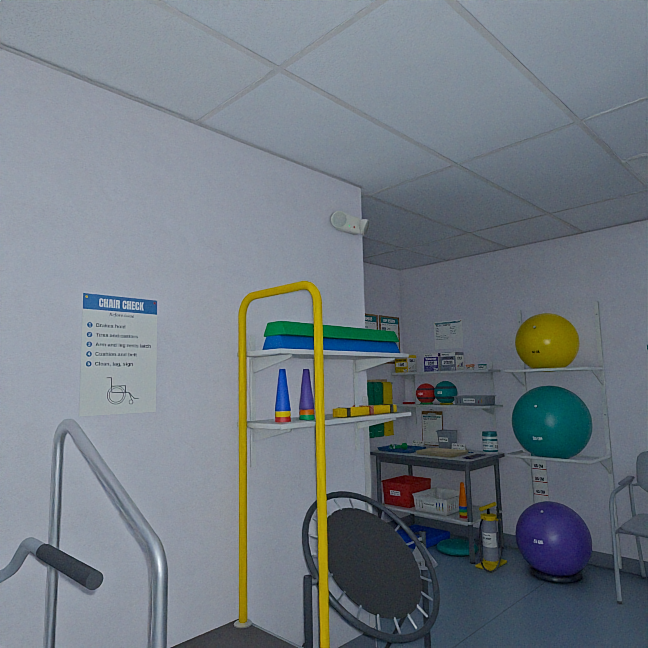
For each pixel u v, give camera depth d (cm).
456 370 460.0
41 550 128.8
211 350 221.0
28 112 178.6
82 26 165.5
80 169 189.1
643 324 378.7
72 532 175.7
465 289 479.7
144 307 201.2
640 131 244.8
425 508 433.3
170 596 198.0
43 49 176.3
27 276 173.2
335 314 278.6
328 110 218.1
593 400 398.4
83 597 176.4
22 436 167.8
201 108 214.6
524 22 168.2
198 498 210.1
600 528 389.7
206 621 207.7
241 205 240.1
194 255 219.6
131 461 192.1
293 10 160.0
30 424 169.7
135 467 192.9
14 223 172.1
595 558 390.5
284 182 261.0
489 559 389.8
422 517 495.4
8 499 163.5
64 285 181.2
